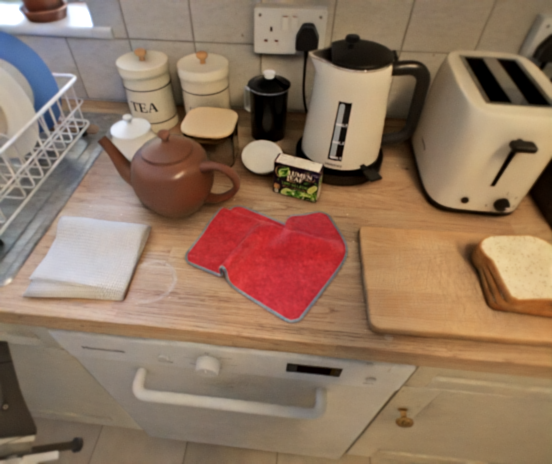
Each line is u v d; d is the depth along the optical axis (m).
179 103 0.913
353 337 0.487
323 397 0.640
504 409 0.658
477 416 0.722
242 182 0.705
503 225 0.630
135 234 0.583
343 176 0.696
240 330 0.493
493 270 0.500
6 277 0.546
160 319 0.504
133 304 0.520
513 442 0.825
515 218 0.642
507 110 0.523
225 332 0.491
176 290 0.536
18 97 0.631
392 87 0.824
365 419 0.761
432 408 0.715
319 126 0.650
